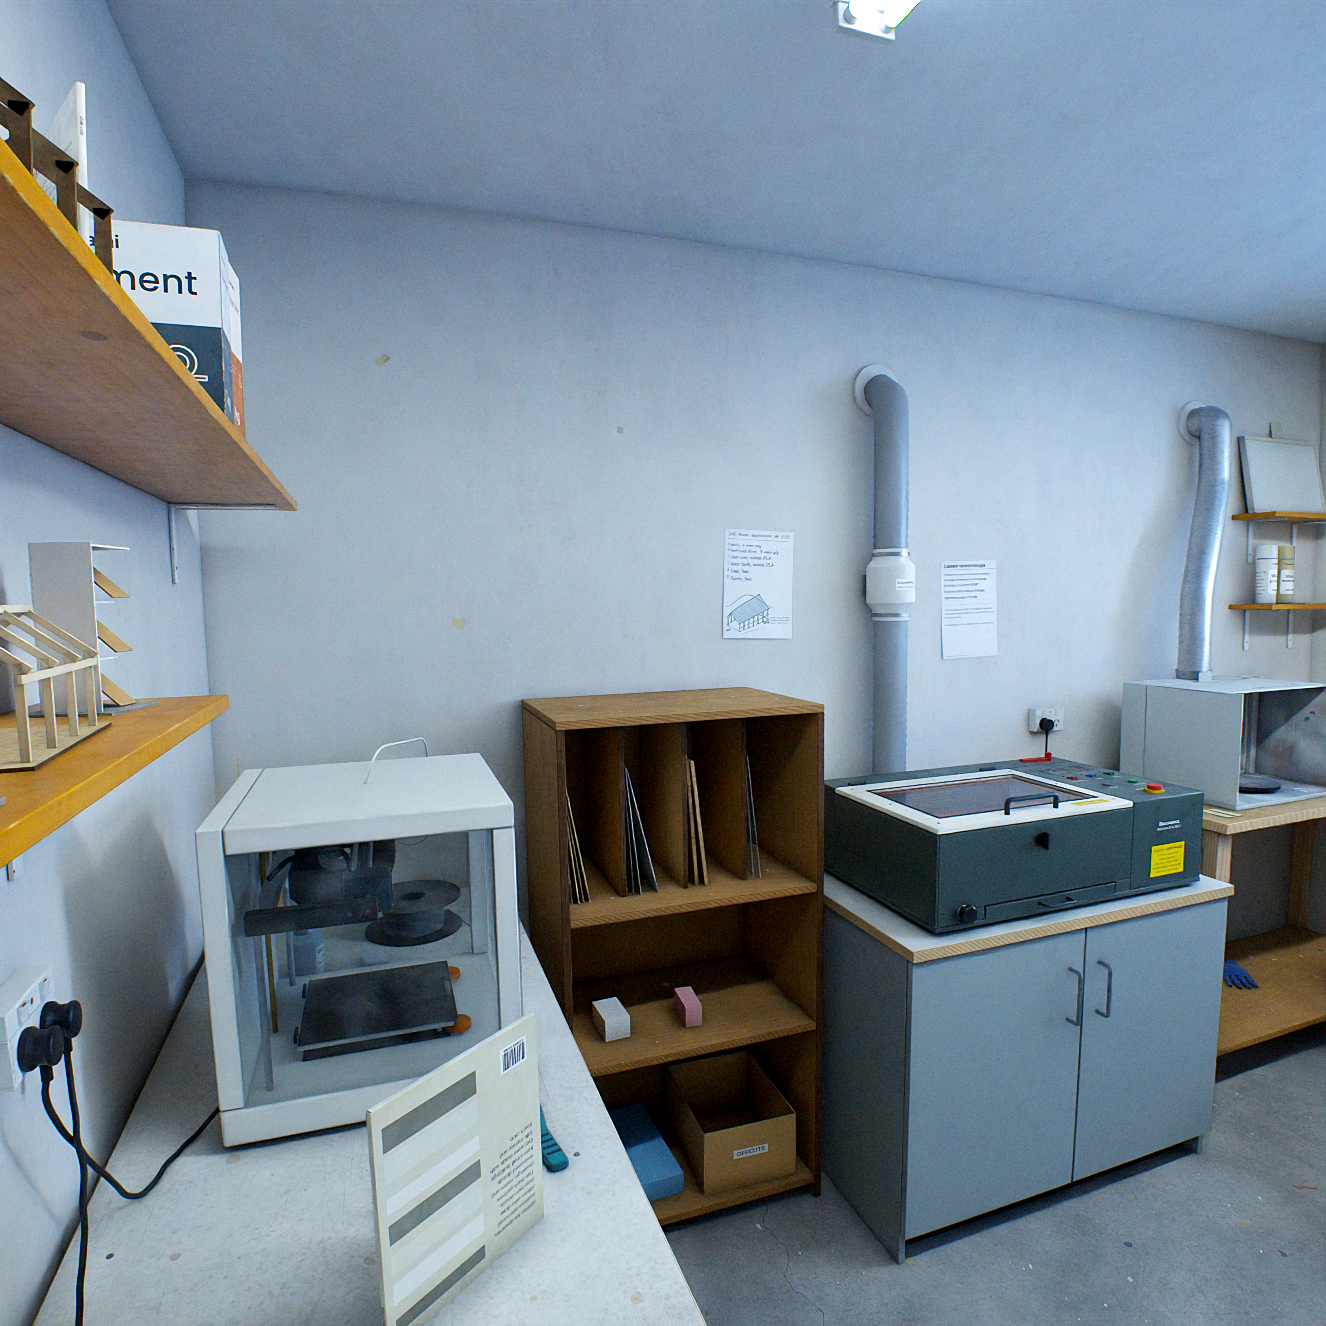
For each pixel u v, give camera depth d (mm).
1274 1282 1637
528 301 1976
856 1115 1880
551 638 2062
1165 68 1385
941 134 1608
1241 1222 1810
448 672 1983
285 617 1850
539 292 1983
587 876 1956
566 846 1667
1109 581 2676
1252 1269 1675
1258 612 2939
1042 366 2515
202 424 864
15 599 851
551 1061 1199
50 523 953
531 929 2054
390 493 1905
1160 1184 1948
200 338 895
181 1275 801
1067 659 2640
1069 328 2540
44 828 421
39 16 930
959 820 1738
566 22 1274
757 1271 1730
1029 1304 1620
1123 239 2091
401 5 1223
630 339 2069
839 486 2305
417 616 1948
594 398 2050
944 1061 1704
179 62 1332
